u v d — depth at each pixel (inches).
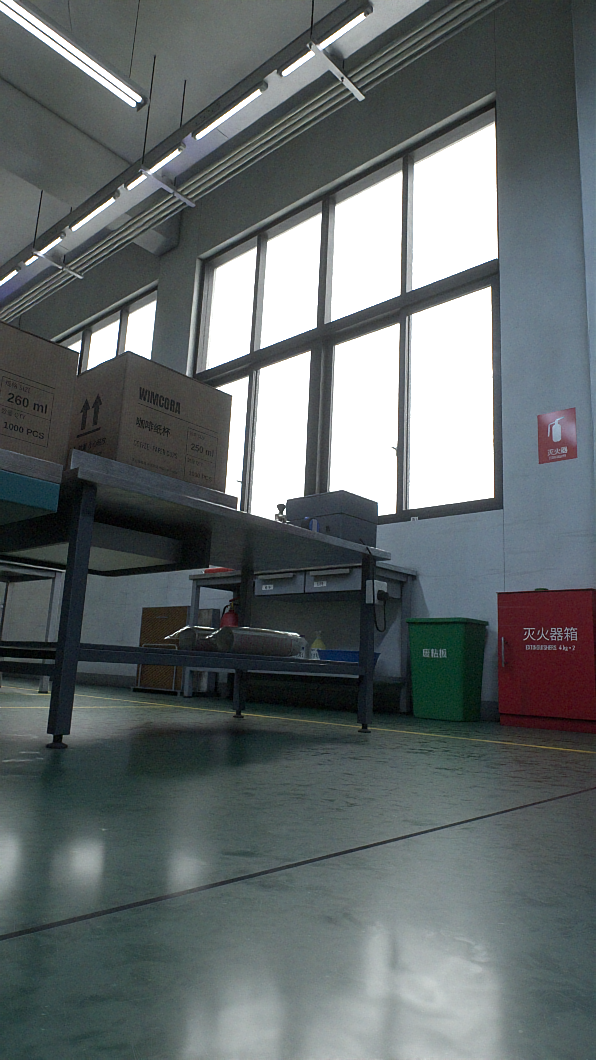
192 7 179.46
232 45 190.10
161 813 37.33
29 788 42.48
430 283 171.55
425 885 26.67
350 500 98.32
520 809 43.61
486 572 144.05
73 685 64.07
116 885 24.82
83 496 66.94
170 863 27.96
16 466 61.34
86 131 223.84
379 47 188.50
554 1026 16.05
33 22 129.58
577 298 141.74
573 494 134.67
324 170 203.17
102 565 93.84
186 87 204.85
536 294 148.30
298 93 205.11
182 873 26.69
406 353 174.40
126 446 77.88
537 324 146.81
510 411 147.29
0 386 68.17
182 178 243.70
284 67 154.37
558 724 119.79
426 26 141.90
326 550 96.90
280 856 29.87
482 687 139.86
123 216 235.16
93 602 243.38
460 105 172.60
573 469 135.61
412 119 182.91
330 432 189.27
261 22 182.81
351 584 145.63
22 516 66.32
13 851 28.47
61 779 46.30
